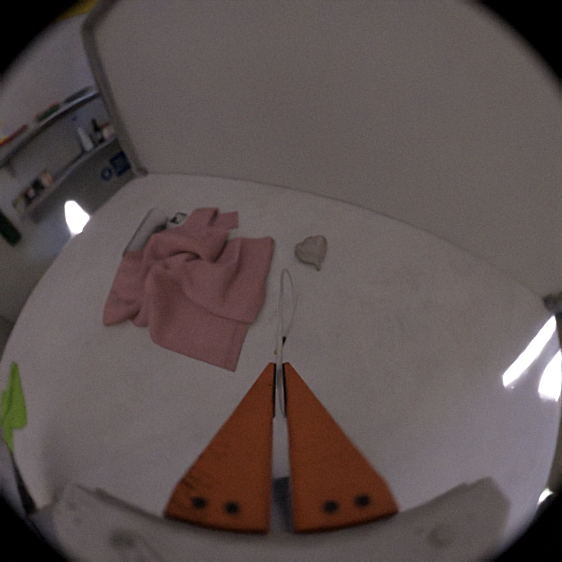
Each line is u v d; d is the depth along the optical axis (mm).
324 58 240
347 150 407
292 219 500
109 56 255
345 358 316
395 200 449
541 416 145
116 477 192
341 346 328
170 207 583
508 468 121
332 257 429
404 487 182
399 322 340
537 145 116
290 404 92
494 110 144
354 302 370
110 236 546
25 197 471
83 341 346
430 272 394
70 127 606
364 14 124
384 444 232
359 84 264
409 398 266
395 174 395
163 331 344
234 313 346
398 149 343
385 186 434
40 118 320
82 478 167
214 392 298
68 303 410
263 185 598
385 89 248
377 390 282
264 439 66
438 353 299
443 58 130
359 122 336
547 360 211
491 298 341
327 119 362
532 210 214
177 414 276
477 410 223
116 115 505
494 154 210
